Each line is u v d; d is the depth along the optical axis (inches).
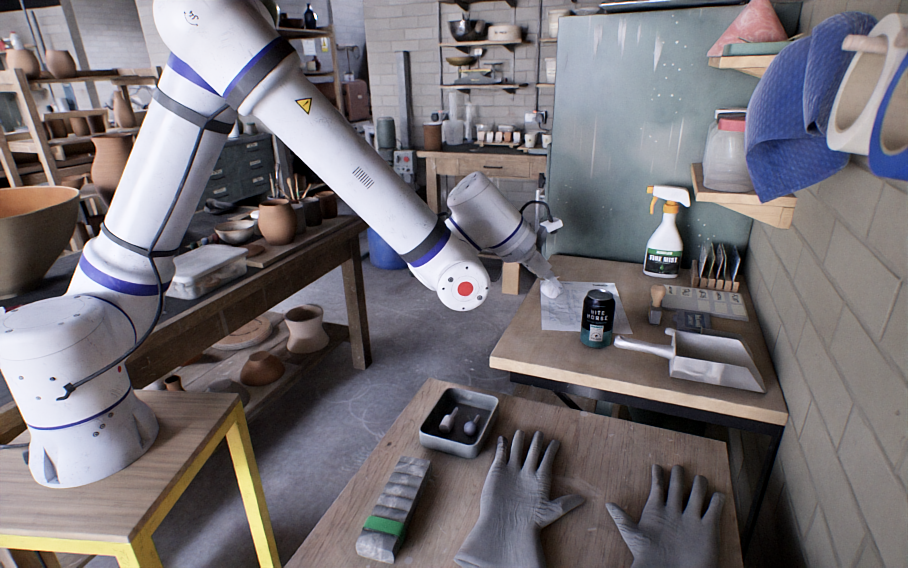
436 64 139.60
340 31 237.05
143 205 34.50
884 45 16.35
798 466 27.08
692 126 46.21
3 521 30.70
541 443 30.04
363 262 152.68
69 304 33.15
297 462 75.84
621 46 45.93
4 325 30.59
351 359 102.15
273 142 171.57
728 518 25.37
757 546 32.30
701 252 48.14
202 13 25.95
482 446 30.25
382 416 85.22
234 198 158.52
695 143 46.65
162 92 32.46
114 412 34.04
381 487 27.92
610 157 50.01
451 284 34.86
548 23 124.84
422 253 33.92
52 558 46.96
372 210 32.37
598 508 26.18
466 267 34.61
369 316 119.52
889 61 15.35
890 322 19.49
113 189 71.76
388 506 25.60
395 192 32.35
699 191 36.52
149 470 34.29
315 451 77.91
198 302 58.55
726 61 32.75
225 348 91.58
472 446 29.12
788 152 23.77
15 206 68.12
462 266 34.53
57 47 193.85
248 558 61.16
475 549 23.49
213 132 34.18
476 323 114.71
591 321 35.94
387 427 82.58
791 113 20.96
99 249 35.81
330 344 92.55
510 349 37.20
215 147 35.11
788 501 27.85
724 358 33.97
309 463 75.57
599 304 35.30
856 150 17.17
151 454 35.72
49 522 30.53
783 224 35.10
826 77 19.46
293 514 67.00
